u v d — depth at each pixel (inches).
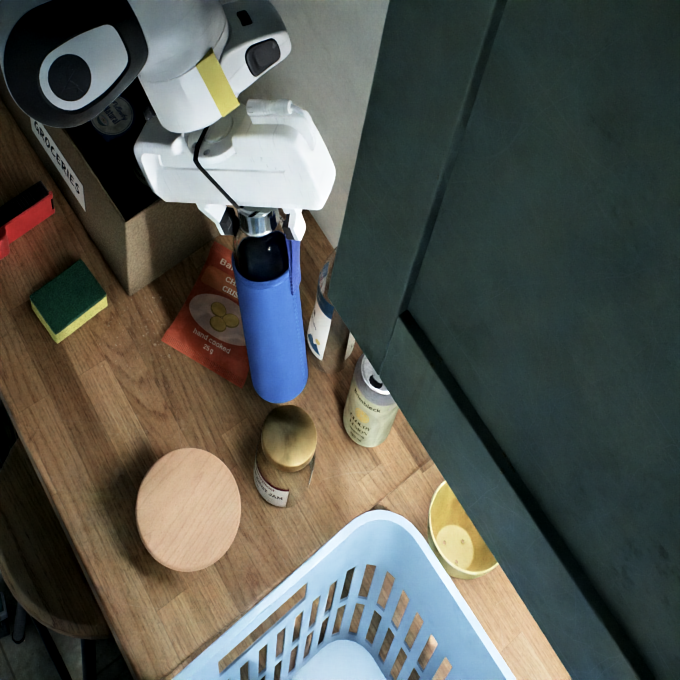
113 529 40.74
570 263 15.75
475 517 21.28
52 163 47.36
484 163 16.73
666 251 13.82
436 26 15.97
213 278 46.96
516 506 19.56
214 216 35.15
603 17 13.22
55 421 42.54
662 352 14.66
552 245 15.97
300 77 46.34
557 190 15.36
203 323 45.64
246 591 40.53
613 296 15.15
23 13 25.87
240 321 46.03
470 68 15.62
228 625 39.73
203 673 31.13
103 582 39.62
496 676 32.70
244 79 29.78
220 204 33.85
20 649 72.13
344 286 22.62
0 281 45.32
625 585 17.80
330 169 31.66
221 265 47.46
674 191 13.28
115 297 46.05
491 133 16.26
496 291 17.86
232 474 42.89
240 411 44.42
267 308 36.26
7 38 26.12
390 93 17.91
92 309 44.81
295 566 41.45
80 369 43.94
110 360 44.43
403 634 37.14
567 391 17.12
